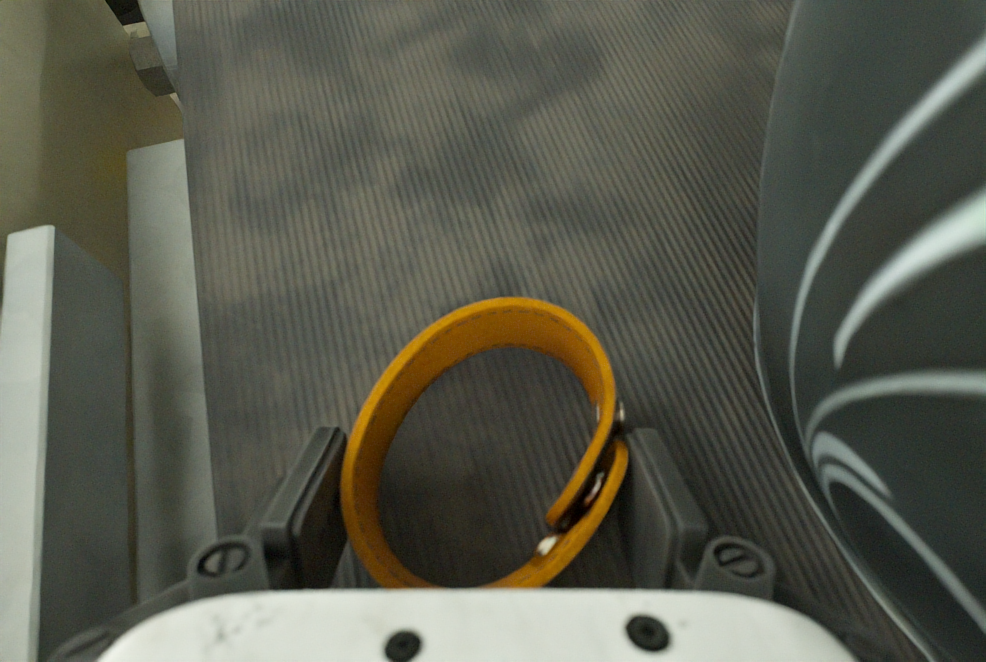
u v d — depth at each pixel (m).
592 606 0.075
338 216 0.203
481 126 0.222
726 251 0.198
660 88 0.232
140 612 0.097
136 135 0.380
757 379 0.178
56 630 0.118
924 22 0.063
